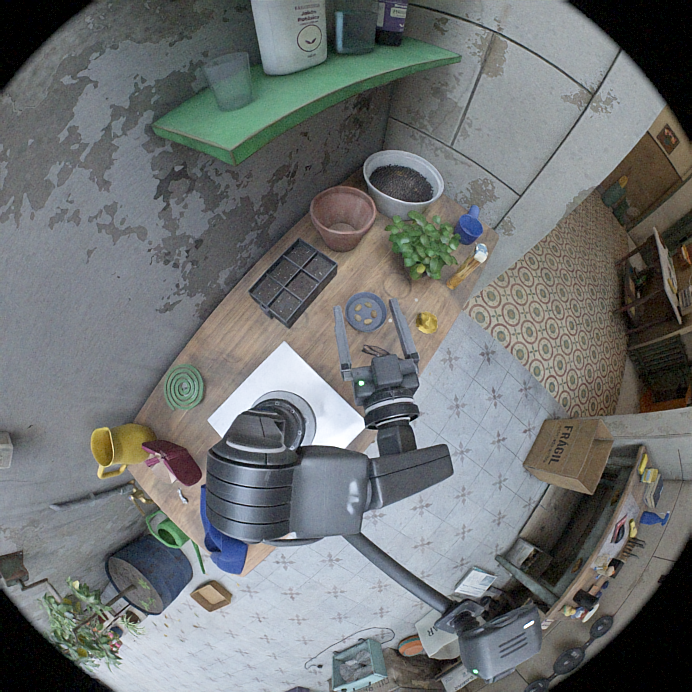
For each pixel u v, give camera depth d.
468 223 0.674
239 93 0.210
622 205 1.668
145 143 0.223
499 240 0.754
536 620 0.086
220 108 0.201
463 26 0.226
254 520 0.118
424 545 1.211
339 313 0.384
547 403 1.394
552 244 1.697
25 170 0.093
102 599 0.909
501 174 0.561
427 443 1.366
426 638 0.825
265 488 0.125
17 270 0.149
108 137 0.170
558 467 0.982
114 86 0.121
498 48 0.232
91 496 0.494
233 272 0.626
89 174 0.182
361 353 0.615
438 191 0.619
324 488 0.145
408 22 0.288
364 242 0.683
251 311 0.640
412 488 0.174
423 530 1.238
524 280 1.603
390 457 0.176
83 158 0.159
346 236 0.560
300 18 0.139
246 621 1.043
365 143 0.677
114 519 0.726
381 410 0.286
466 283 0.657
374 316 0.624
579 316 1.542
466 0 0.144
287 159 0.489
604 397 1.376
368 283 0.655
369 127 0.621
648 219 1.345
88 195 0.201
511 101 0.346
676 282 0.801
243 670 0.838
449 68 0.370
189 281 0.505
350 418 0.567
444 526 1.238
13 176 0.080
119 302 0.362
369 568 1.182
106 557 0.789
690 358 0.623
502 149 0.490
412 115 0.586
